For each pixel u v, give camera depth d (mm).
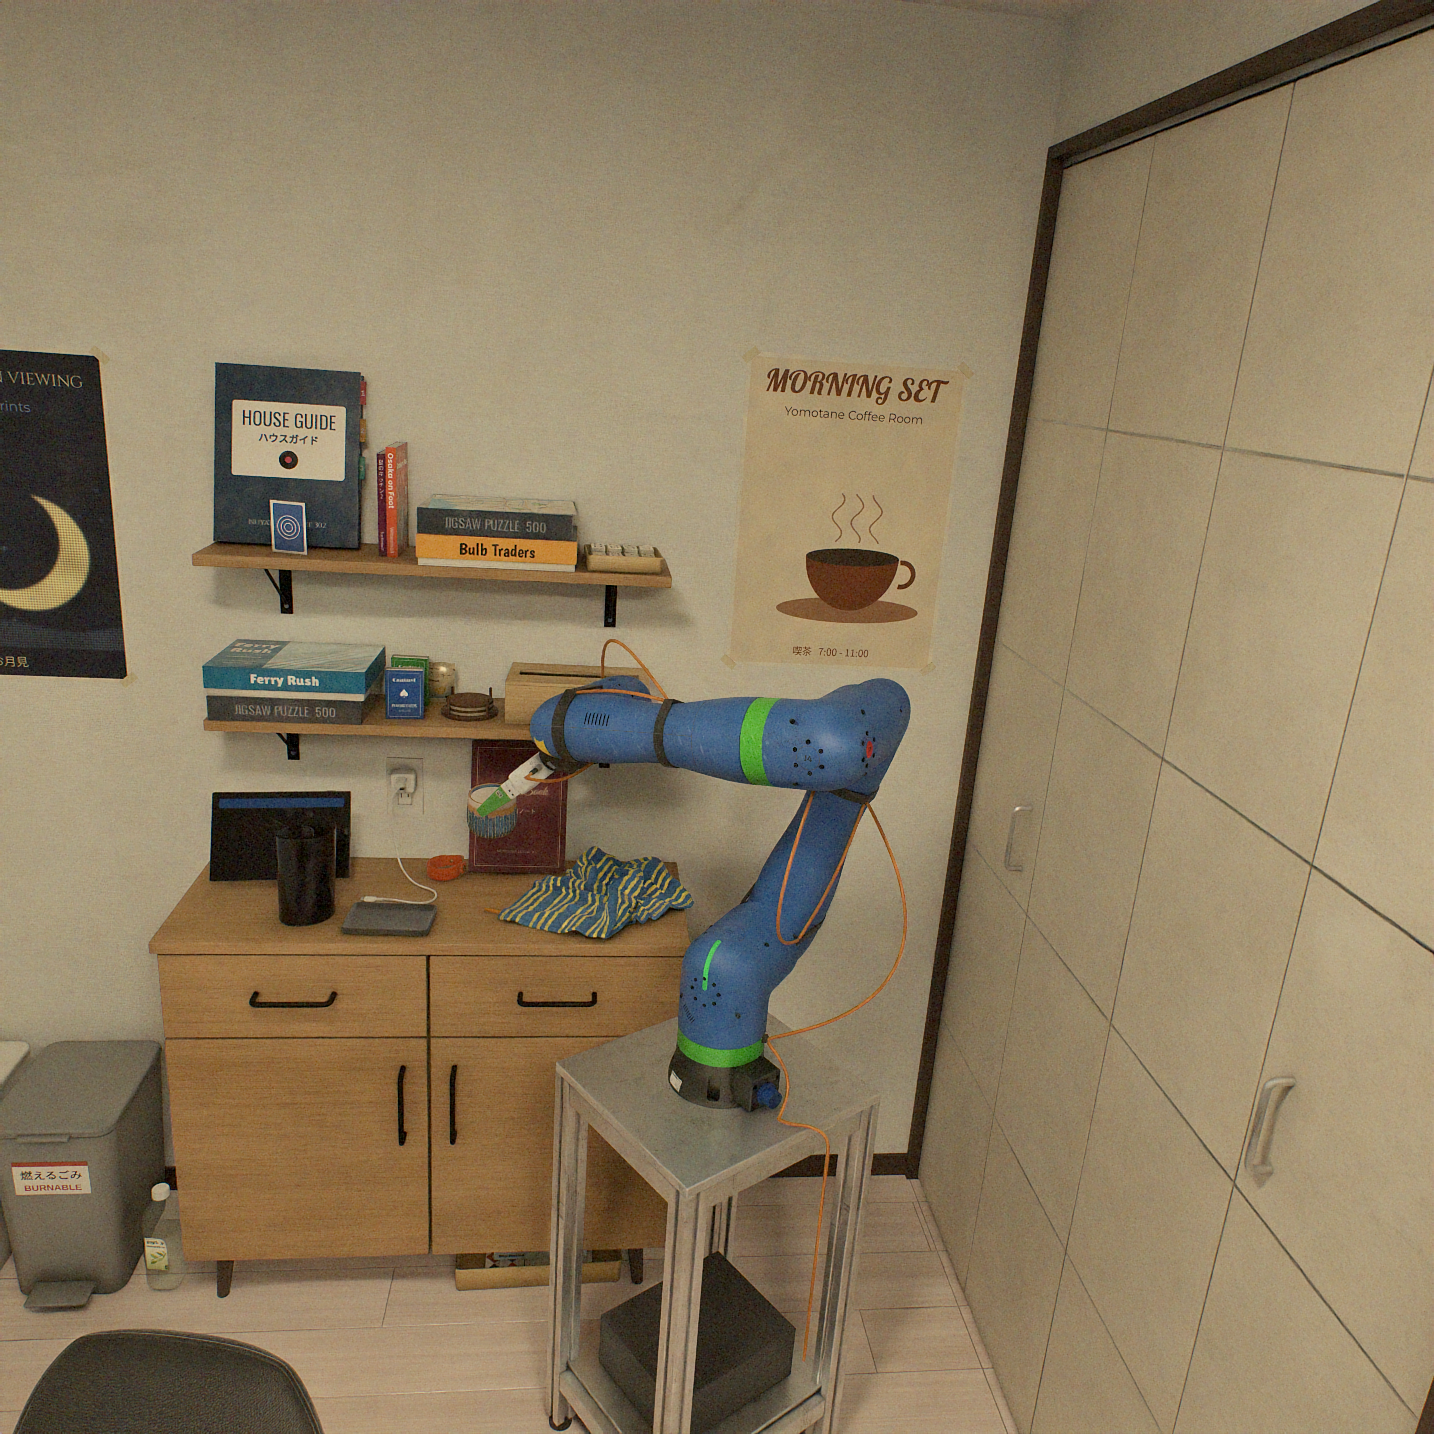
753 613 2207
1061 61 1971
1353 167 1233
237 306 1941
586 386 2046
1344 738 1217
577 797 2283
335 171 1896
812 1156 2607
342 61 1849
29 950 2250
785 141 1960
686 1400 1648
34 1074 2180
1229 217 1471
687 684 2237
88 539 2027
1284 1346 1284
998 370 2120
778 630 2224
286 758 2191
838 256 2027
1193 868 1505
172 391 1970
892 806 2369
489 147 1911
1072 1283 1820
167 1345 1092
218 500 1954
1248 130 1434
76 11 1787
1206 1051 1460
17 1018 2291
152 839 2210
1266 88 1399
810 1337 2190
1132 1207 1636
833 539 2181
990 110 1982
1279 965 1316
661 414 2075
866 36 1925
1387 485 1165
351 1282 2240
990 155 2005
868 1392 2082
